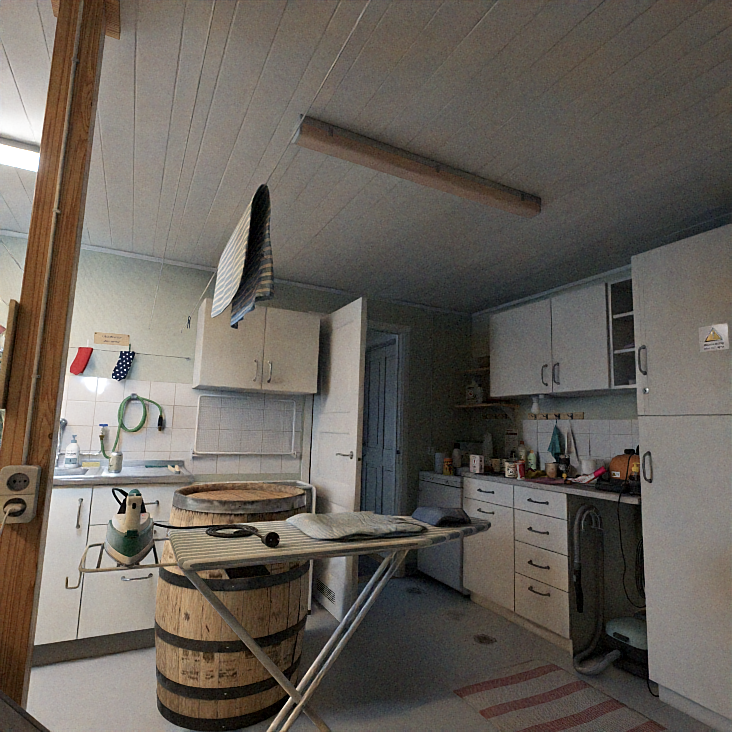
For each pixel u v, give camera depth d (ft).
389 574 4.660
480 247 9.178
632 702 6.817
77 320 9.496
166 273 10.370
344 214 7.956
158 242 9.467
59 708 6.228
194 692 5.864
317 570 10.455
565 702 6.730
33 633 3.450
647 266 7.416
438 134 5.729
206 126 5.728
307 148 6.107
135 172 6.833
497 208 7.041
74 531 7.486
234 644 5.897
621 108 5.170
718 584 6.163
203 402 10.450
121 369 9.573
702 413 6.516
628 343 9.030
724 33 4.175
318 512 10.742
